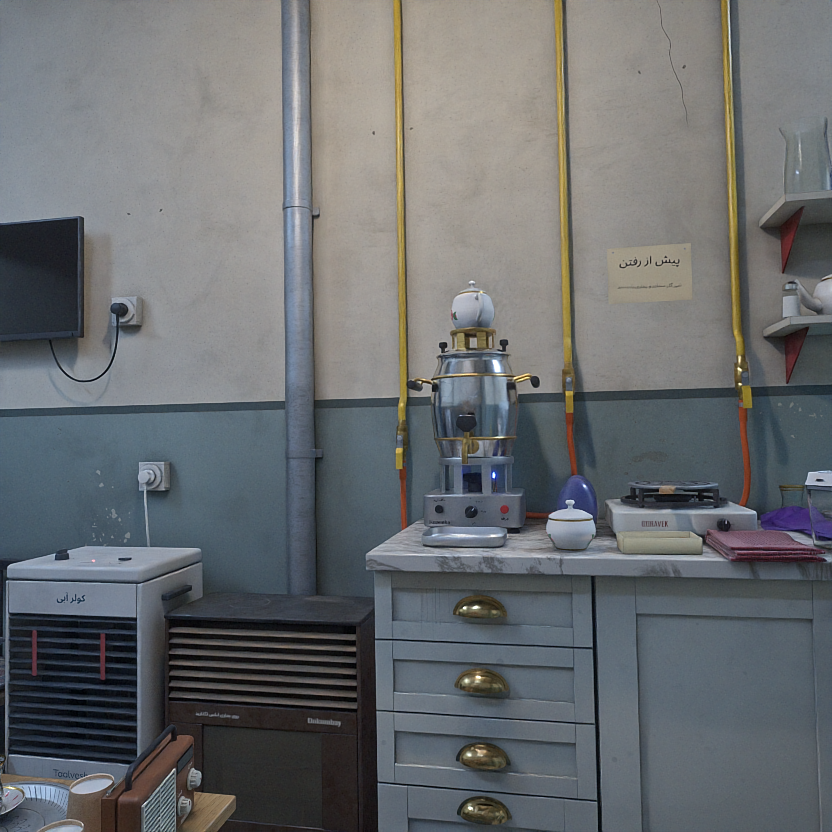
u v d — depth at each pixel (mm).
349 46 1973
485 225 1876
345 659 1577
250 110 2029
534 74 1863
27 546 2130
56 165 2156
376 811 1663
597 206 1817
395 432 1906
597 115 1825
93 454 2094
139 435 2065
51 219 2071
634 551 1248
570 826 1256
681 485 1447
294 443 1871
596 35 1833
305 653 1654
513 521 1532
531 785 1272
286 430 1893
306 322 1893
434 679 1323
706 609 1222
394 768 1325
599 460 1794
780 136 1732
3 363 2170
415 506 1888
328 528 1936
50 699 1837
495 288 1864
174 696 1653
